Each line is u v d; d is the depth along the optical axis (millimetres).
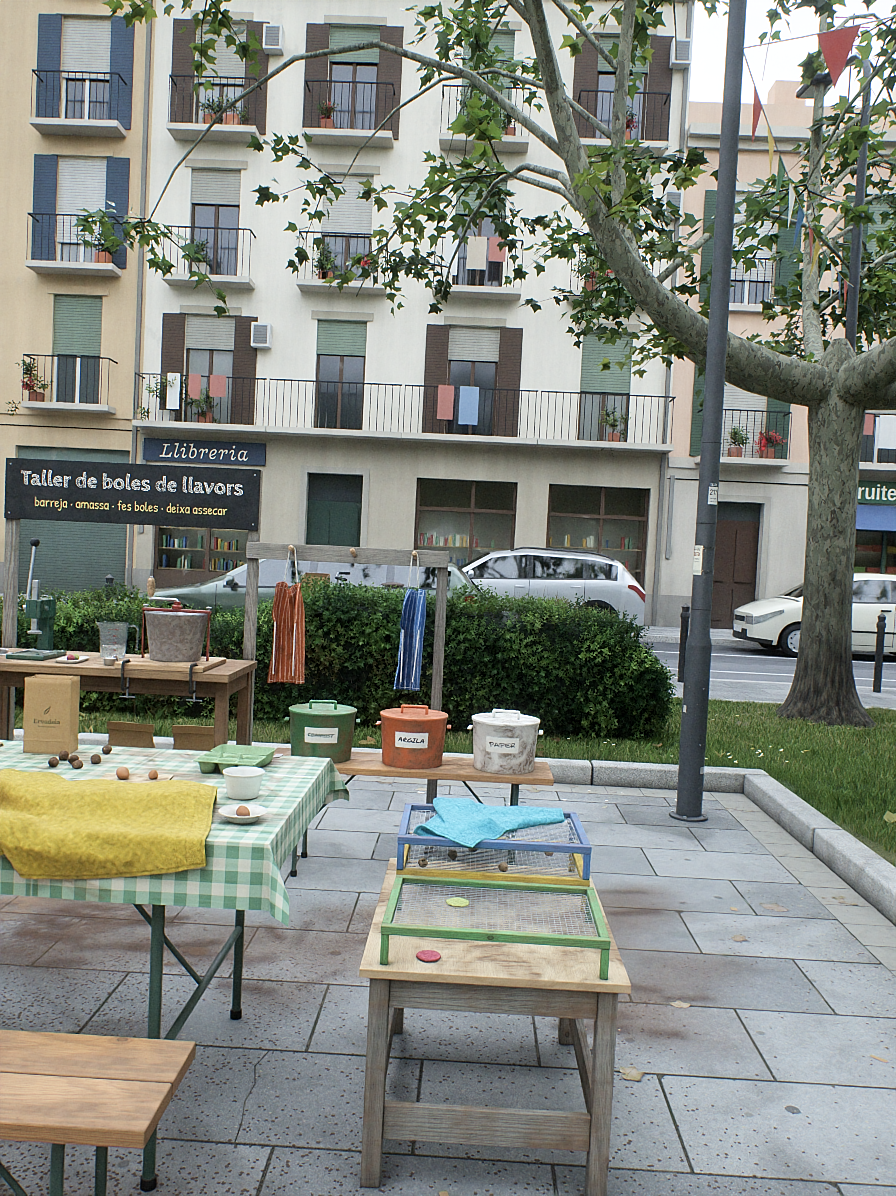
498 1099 2324
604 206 7162
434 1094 2332
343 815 4763
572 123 7090
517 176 9280
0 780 2027
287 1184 1975
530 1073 2449
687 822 4949
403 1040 2584
